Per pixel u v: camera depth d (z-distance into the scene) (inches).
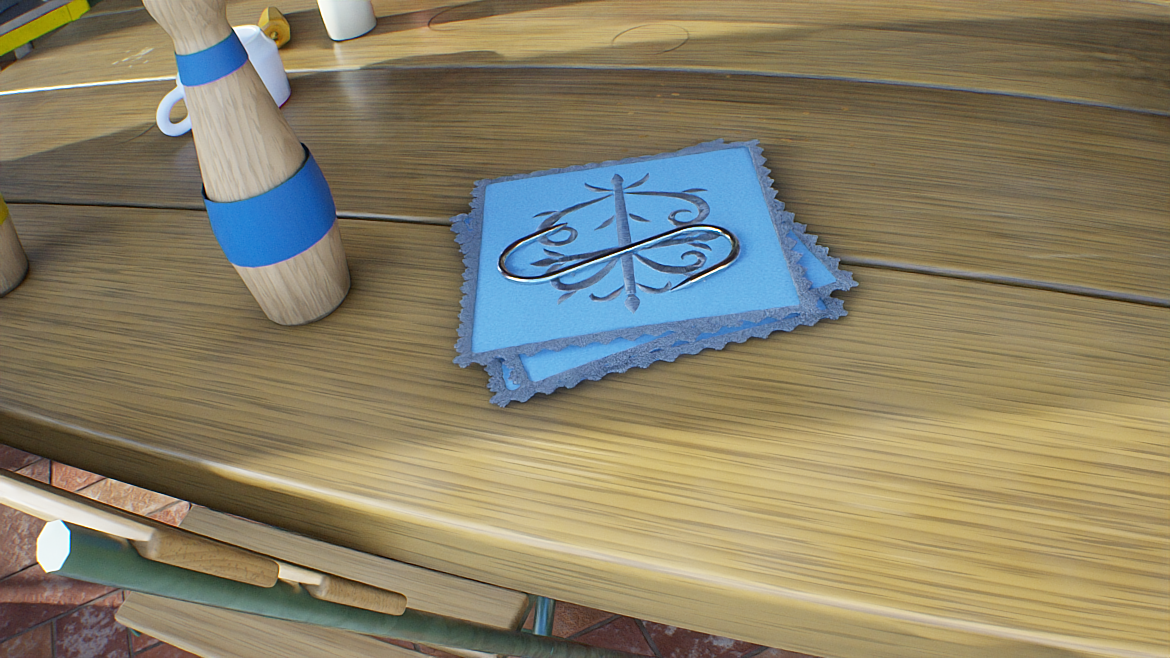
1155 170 21.04
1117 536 14.09
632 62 28.05
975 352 17.43
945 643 13.83
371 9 33.20
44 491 13.61
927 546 14.54
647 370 18.21
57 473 63.18
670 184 21.89
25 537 58.88
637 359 18.24
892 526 14.91
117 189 27.55
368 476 17.17
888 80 25.54
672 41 28.84
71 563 11.46
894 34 27.58
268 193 18.18
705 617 15.48
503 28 31.52
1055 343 17.32
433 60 30.36
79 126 32.33
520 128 25.88
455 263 21.60
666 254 19.95
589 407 17.70
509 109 26.84
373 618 18.74
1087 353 17.02
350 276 21.85
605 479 16.41
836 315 18.41
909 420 16.45
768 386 17.49
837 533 14.97
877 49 26.92
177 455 18.32
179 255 23.87
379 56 31.42
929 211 20.76
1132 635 12.83
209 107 17.03
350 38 33.13
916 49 26.70
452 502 16.47
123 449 18.98
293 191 18.54
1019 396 16.49
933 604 13.79
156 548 12.67
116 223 25.89
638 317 18.60
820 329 18.42
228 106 17.11
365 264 22.11
